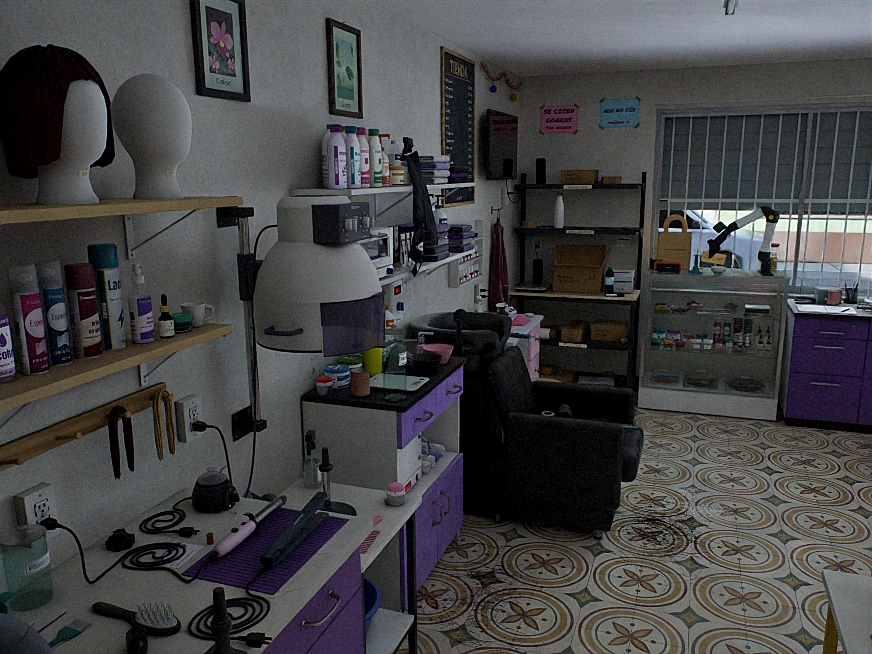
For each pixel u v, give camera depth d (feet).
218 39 6.786
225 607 4.261
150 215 6.137
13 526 5.072
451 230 11.751
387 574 8.787
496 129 15.014
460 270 14.230
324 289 6.369
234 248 7.282
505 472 10.922
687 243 16.669
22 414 5.081
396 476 8.457
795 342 15.241
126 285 5.931
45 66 4.379
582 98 17.448
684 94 16.660
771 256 16.156
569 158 17.843
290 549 5.536
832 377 15.134
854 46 13.879
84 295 5.002
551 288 18.029
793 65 15.797
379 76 10.219
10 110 4.425
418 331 11.273
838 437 15.071
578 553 10.607
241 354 7.516
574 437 10.414
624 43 13.302
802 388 15.379
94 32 5.454
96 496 5.776
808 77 15.747
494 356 11.334
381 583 8.845
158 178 5.434
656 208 17.575
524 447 10.714
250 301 7.204
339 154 7.998
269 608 4.853
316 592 5.473
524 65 15.951
